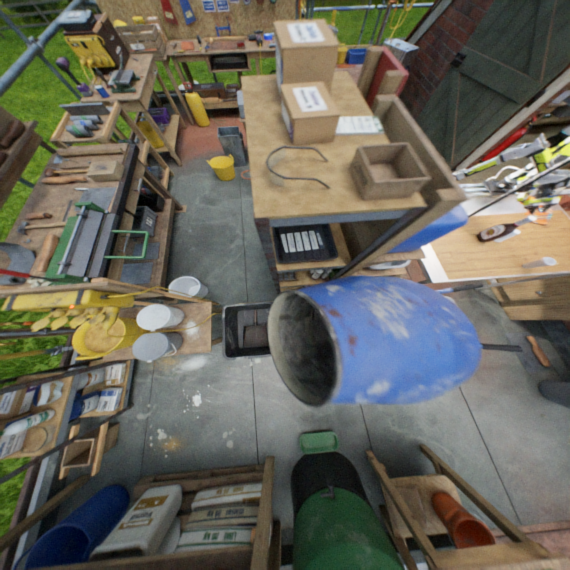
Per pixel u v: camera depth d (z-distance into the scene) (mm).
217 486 1232
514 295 1672
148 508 1085
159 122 2584
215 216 2249
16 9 10246
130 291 724
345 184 434
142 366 1604
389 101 543
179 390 1529
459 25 1952
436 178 441
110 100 1674
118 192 1290
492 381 1537
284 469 1330
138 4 2149
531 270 1064
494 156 2045
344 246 887
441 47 2163
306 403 417
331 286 507
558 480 1294
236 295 1851
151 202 1931
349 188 429
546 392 1459
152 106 3025
